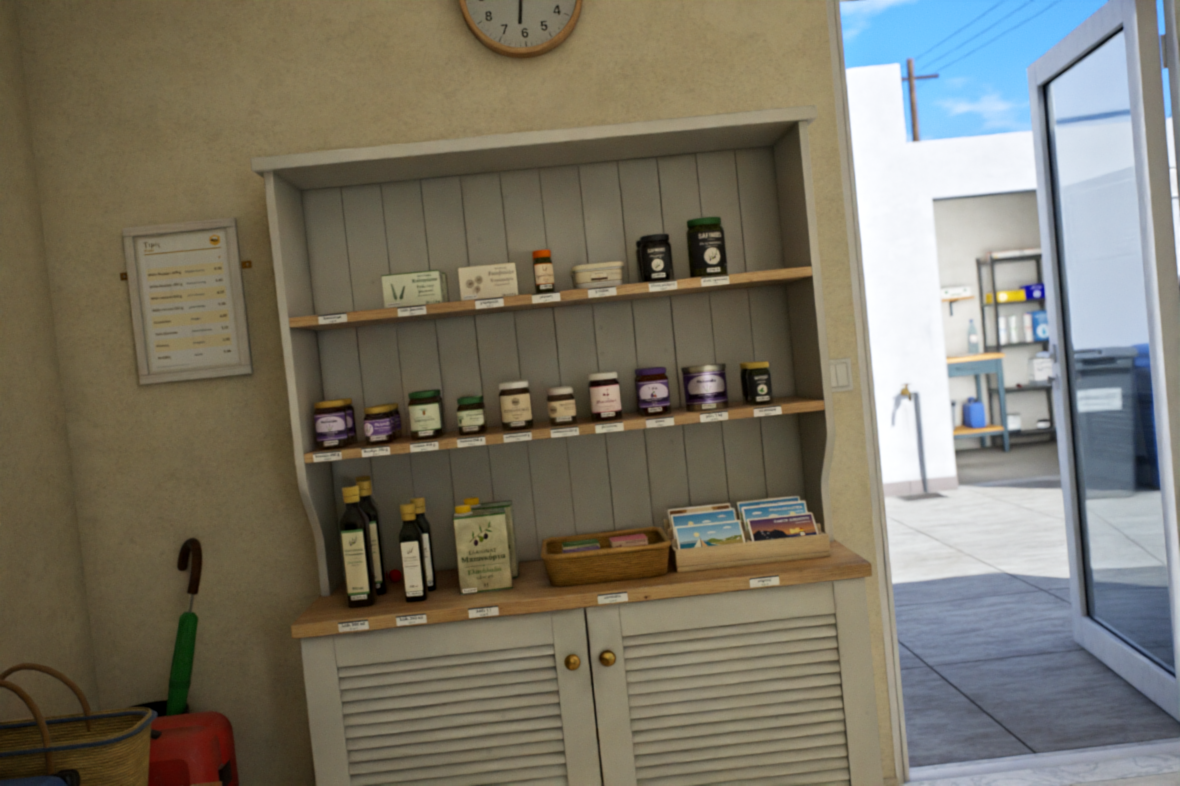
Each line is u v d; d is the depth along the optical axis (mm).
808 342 2385
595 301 2455
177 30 2490
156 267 2497
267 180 2241
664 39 2530
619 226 2528
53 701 2318
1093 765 2719
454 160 2323
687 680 2186
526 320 2528
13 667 1746
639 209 2528
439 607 2150
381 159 2233
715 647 2180
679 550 2249
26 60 2480
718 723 2193
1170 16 2715
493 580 2248
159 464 2523
